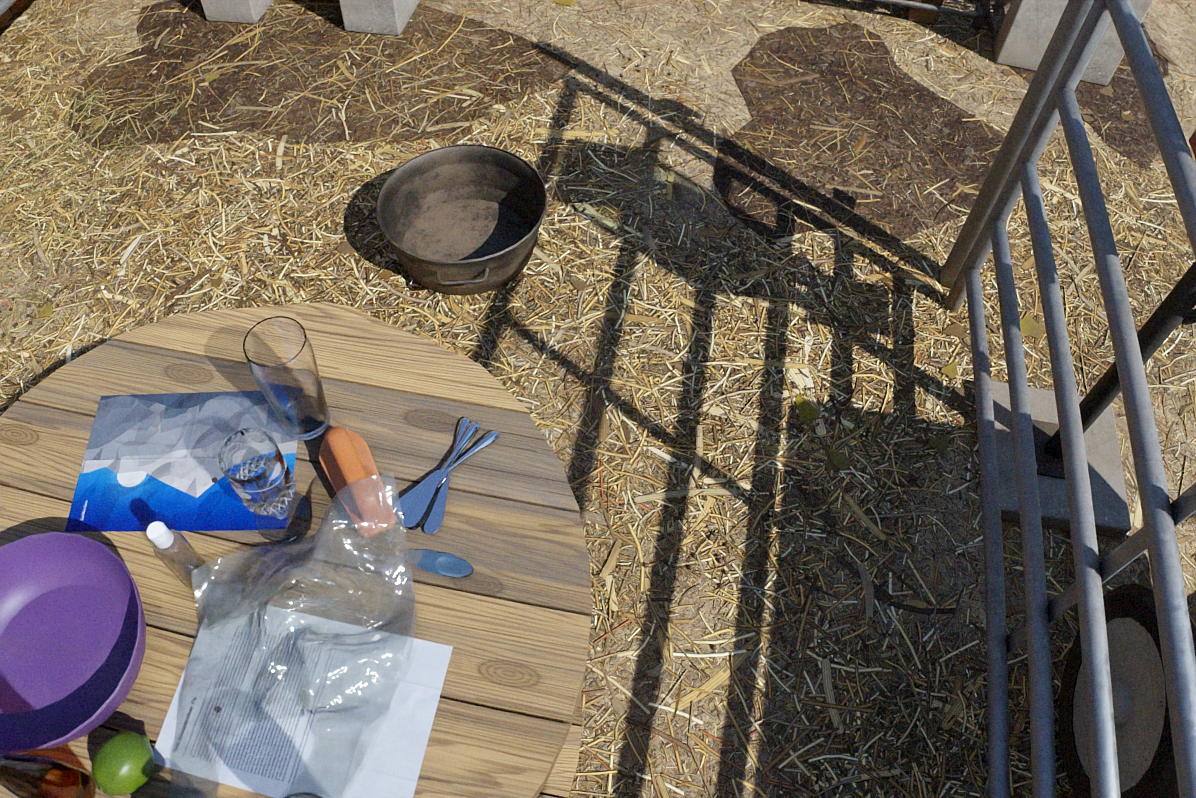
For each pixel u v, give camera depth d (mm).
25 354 1947
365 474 1012
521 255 2030
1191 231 1033
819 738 1518
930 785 1468
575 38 2678
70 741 861
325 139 2382
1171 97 2665
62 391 1159
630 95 2519
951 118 2521
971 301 1911
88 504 1062
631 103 2497
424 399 1169
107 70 2574
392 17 2609
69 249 2136
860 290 2119
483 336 2008
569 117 2454
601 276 2118
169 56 2612
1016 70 2688
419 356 1208
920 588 1685
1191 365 2021
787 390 1946
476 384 1184
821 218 2253
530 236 1976
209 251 2140
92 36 2686
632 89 2535
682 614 1649
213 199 2246
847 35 2744
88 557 981
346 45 2636
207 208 2226
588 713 1539
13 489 1069
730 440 1869
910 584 1690
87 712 911
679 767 1487
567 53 2630
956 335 2043
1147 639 1294
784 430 1887
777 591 1679
